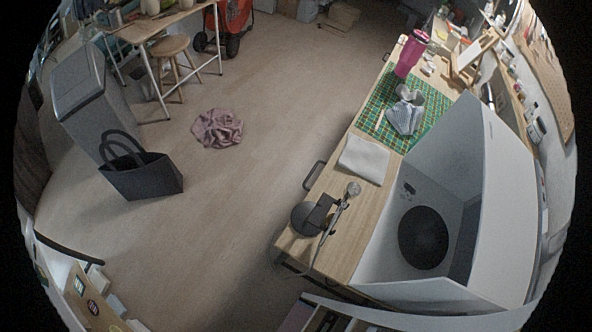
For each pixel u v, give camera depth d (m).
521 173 0.308
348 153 0.653
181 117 1.527
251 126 1.568
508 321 0.087
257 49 2.025
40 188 0.946
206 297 1.004
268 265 1.146
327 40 2.280
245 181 1.366
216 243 1.160
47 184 1.032
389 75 0.900
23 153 0.633
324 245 0.525
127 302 0.872
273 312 1.021
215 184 1.327
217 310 0.979
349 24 2.479
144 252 1.050
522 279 0.194
